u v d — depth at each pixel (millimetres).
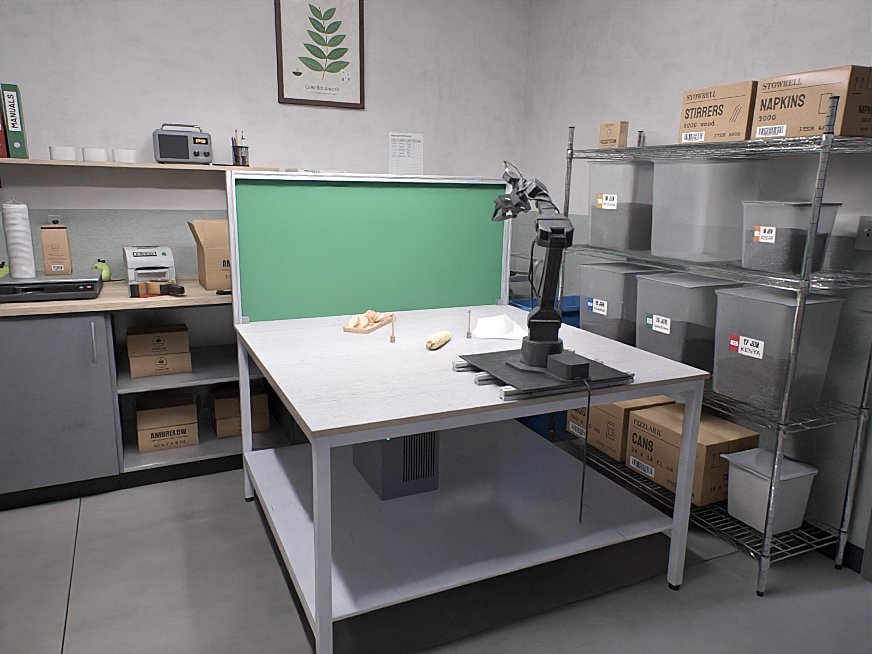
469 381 1939
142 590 2195
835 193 2342
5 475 2615
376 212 2805
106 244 3200
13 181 2989
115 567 2321
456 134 3879
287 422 3163
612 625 2063
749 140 2147
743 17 2622
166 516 2664
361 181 2748
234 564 2343
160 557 2382
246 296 2645
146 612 2087
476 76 3857
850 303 2323
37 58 2934
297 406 1699
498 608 2129
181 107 3216
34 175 3017
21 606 2116
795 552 2504
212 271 2941
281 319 2726
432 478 2415
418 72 3698
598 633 2025
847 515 2353
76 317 2602
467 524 2196
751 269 2249
